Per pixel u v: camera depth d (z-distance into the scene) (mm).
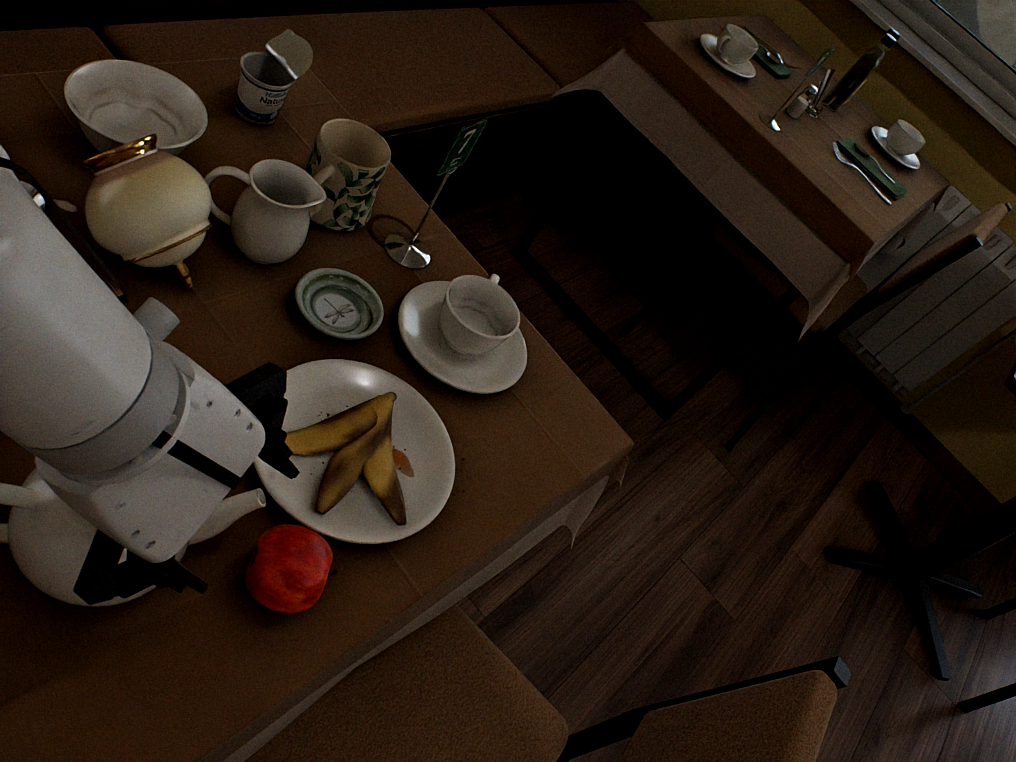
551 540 1791
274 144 991
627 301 2478
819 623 2020
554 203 2195
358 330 856
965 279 2362
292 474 545
